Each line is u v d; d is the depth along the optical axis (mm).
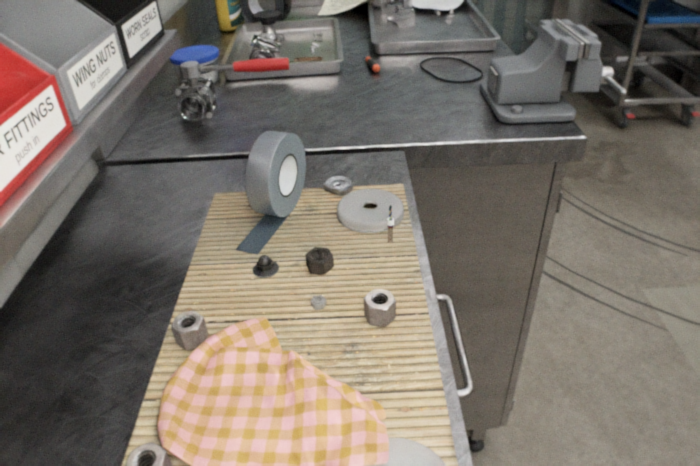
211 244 627
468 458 395
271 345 487
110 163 831
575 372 1544
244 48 1262
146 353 496
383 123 886
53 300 563
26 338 518
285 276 574
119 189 750
